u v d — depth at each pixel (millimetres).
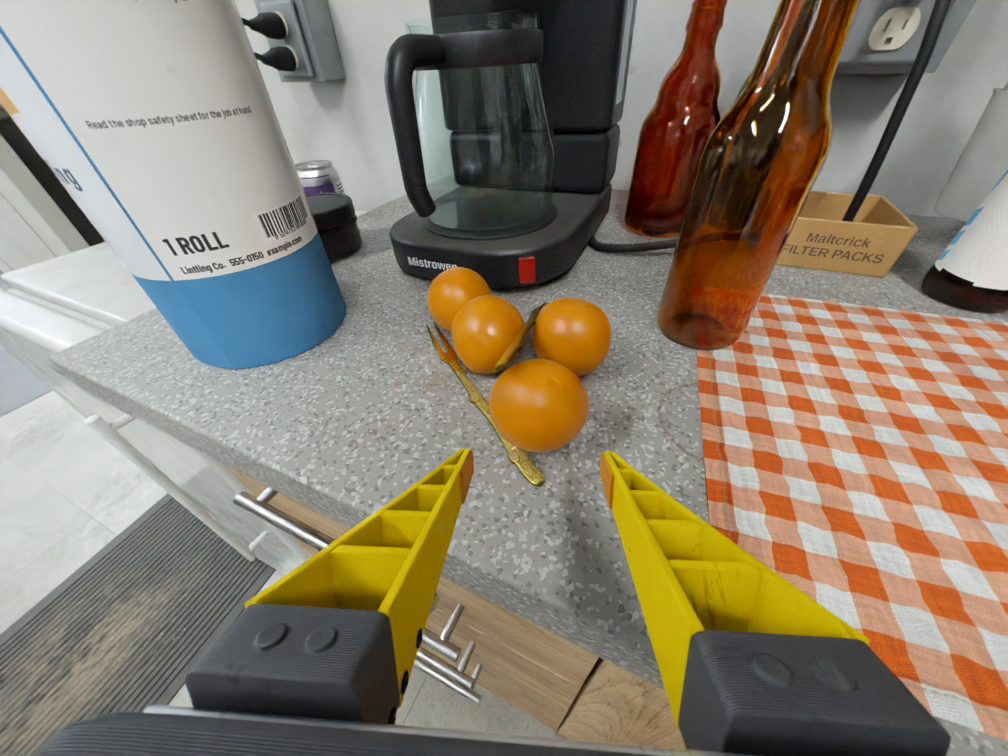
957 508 170
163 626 943
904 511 170
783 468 189
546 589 151
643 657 141
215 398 243
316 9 580
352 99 679
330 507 201
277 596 69
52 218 961
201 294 225
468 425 219
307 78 630
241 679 53
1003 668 127
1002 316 287
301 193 251
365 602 83
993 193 268
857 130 439
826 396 226
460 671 450
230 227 211
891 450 195
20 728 806
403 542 96
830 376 239
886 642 134
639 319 299
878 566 152
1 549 1115
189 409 236
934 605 141
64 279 556
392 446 209
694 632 59
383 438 214
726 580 74
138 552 1092
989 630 135
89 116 165
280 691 53
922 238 402
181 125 180
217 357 258
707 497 178
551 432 171
